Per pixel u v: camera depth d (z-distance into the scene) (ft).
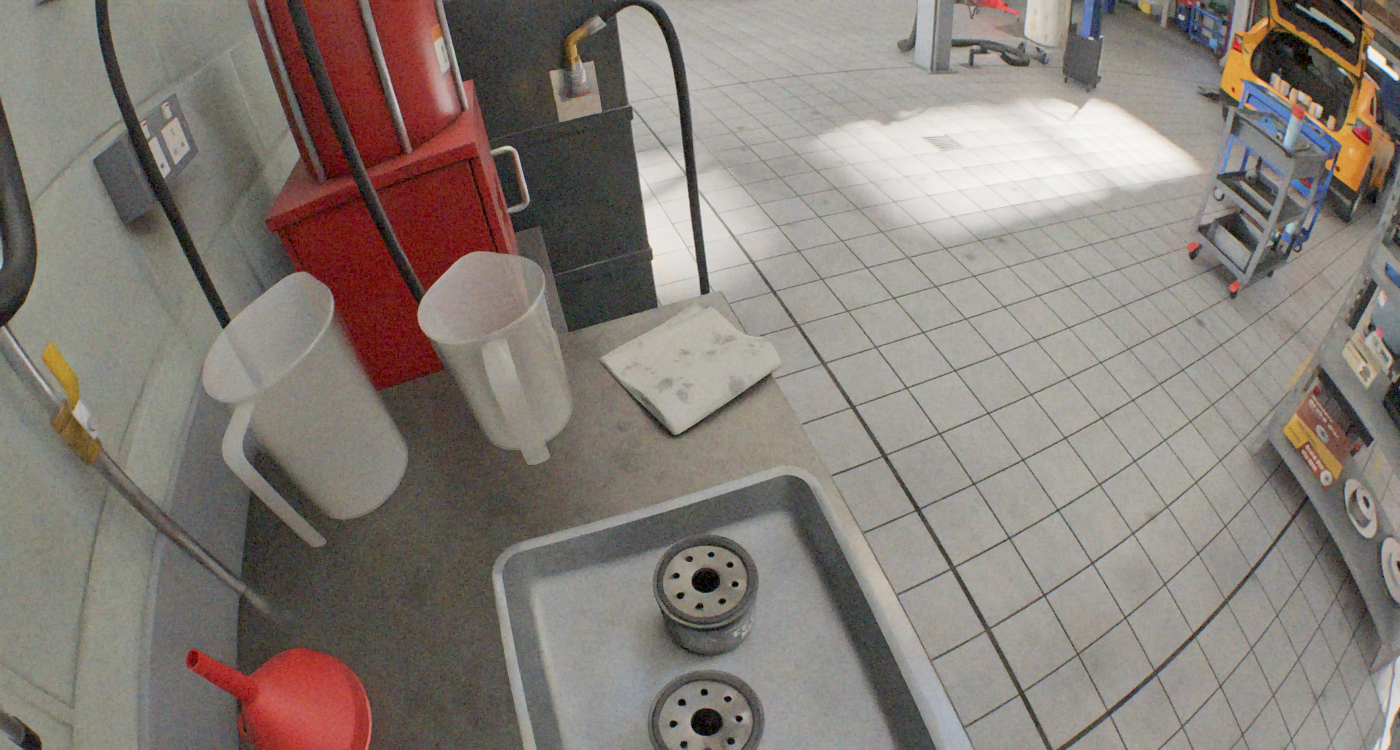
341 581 1.543
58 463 0.880
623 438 1.829
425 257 2.481
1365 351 2.894
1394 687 1.711
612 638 1.397
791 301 6.918
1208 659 3.284
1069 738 3.278
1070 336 6.129
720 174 9.143
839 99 11.172
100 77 1.083
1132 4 27.926
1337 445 3.562
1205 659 3.296
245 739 1.168
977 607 4.227
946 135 9.864
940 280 6.976
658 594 1.214
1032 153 9.380
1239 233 6.667
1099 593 4.049
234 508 1.646
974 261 7.196
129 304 1.330
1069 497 4.745
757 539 1.551
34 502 0.752
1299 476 3.757
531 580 1.489
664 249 7.846
